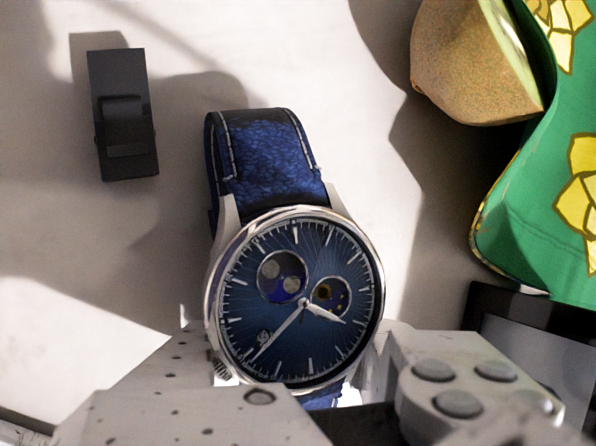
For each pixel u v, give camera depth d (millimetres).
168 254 125
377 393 86
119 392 55
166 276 126
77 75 111
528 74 123
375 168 150
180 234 126
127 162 104
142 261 123
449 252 166
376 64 146
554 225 178
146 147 101
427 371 58
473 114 127
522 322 142
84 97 112
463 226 168
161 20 118
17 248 109
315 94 139
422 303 163
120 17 114
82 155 114
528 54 137
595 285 178
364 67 145
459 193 166
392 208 154
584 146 181
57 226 113
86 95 112
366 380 107
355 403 156
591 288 177
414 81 143
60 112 110
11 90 105
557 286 172
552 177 180
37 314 112
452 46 114
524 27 146
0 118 104
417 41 125
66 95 110
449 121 161
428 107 156
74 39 109
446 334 77
